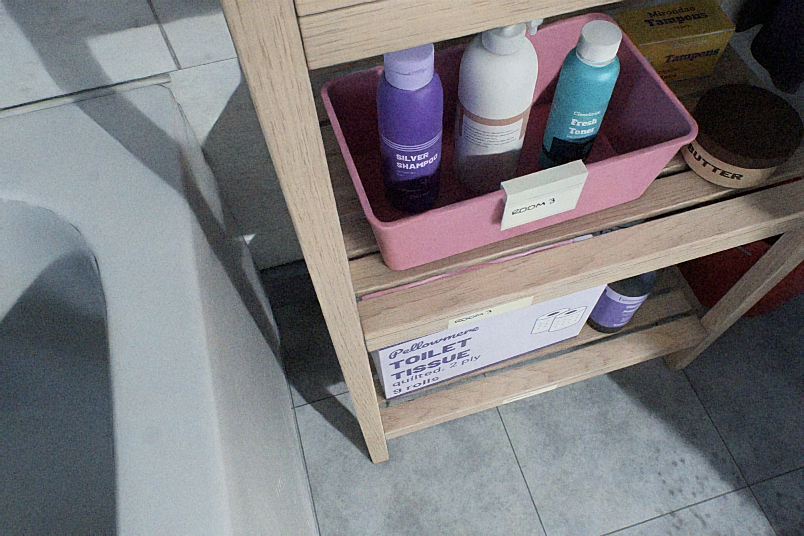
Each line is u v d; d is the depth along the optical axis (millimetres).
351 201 600
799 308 1068
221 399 472
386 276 555
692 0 644
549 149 577
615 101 598
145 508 409
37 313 734
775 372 1009
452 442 965
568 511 907
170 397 449
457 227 509
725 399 988
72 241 560
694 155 594
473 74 477
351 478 941
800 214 581
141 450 430
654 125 552
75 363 822
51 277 665
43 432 860
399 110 467
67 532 792
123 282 502
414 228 484
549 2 272
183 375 458
